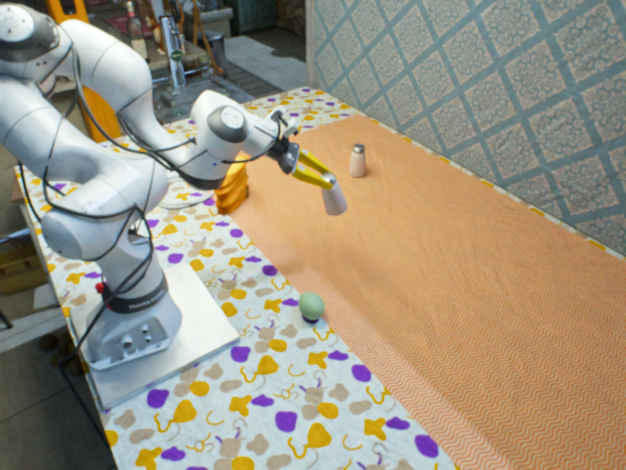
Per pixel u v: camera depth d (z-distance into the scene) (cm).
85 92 230.9
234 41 571.0
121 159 83.6
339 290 114.6
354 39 181.9
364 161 151.8
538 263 121.2
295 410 89.8
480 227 133.3
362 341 102.4
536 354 99.0
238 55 529.4
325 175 109.5
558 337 102.5
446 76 150.9
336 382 94.6
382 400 91.3
